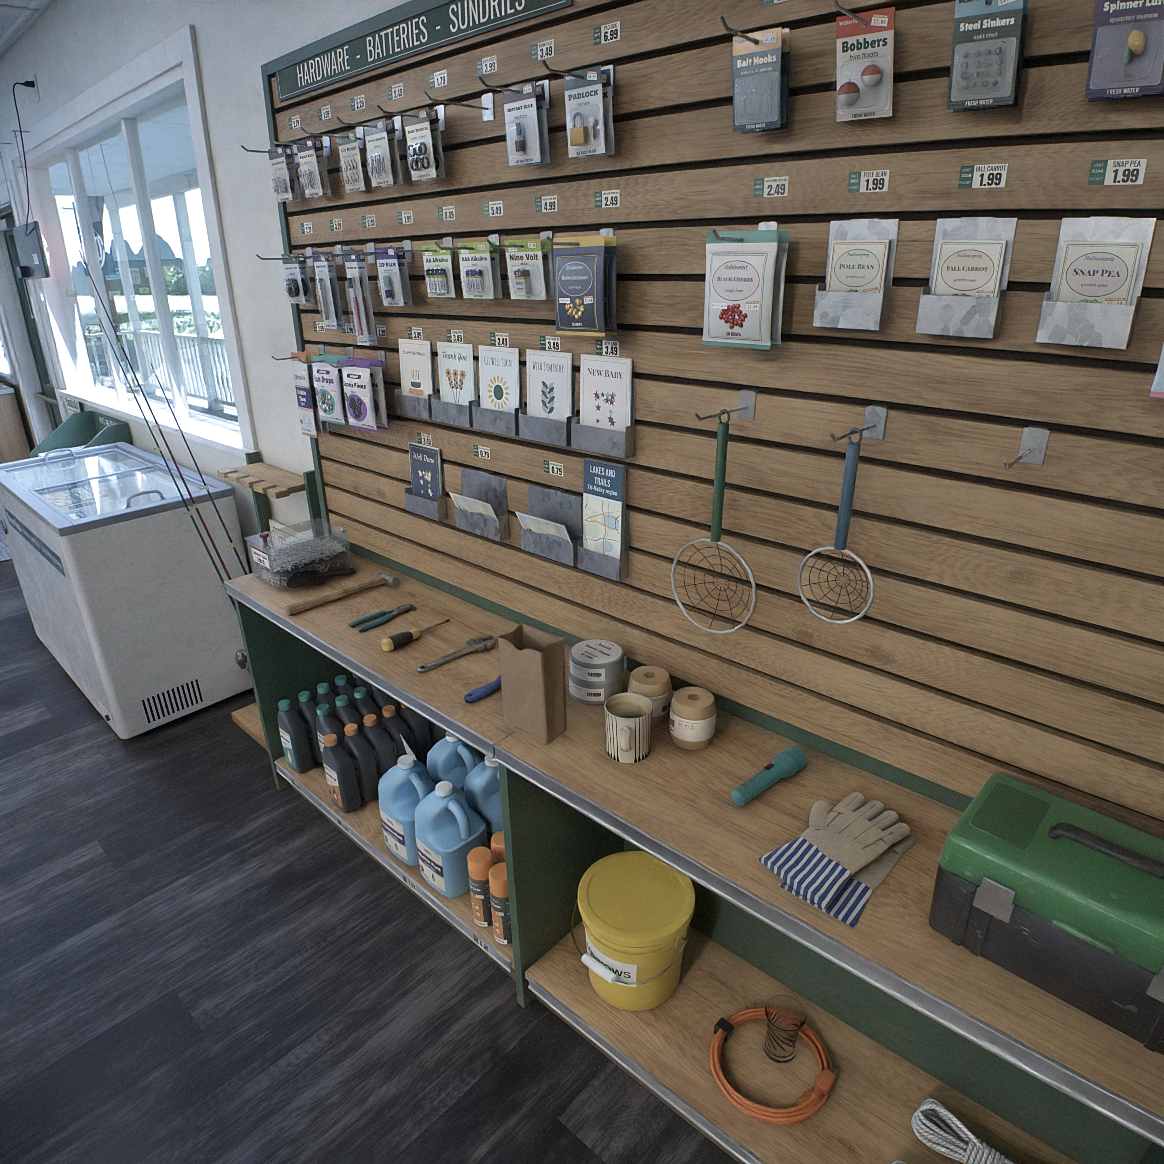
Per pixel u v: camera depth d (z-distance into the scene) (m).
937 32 0.879
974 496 1.026
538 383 1.520
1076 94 0.806
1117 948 0.799
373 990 1.737
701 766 1.325
